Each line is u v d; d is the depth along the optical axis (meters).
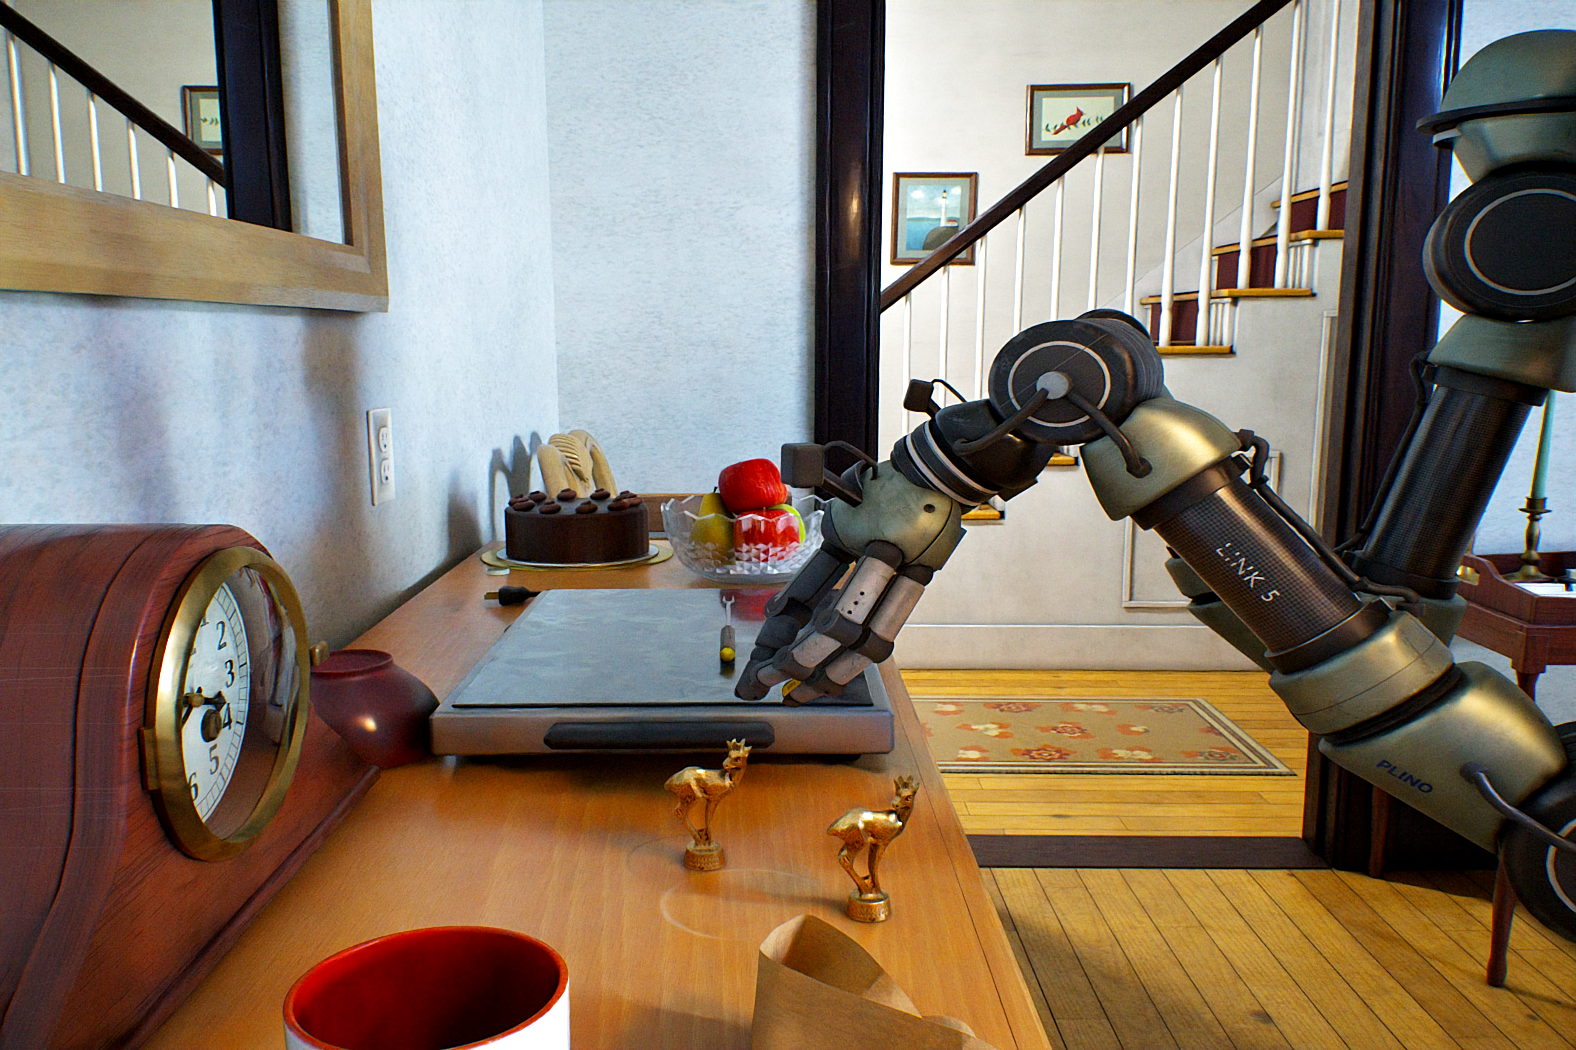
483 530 1.862
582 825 0.752
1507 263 0.871
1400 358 2.483
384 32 1.405
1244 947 2.329
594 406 2.525
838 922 0.629
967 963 0.588
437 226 1.620
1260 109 4.825
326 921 0.633
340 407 1.247
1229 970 2.245
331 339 1.224
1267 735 3.552
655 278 2.483
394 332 1.428
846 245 2.452
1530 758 0.583
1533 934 2.371
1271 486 4.128
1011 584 4.194
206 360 0.954
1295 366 4.072
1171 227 4.042
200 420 0.943
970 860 0.702
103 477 0.807
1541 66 0.846
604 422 2.530
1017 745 3.433
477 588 1.458
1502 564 2.508
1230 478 0.636
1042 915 2.455
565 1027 0.416
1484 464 0.925
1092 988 2.184
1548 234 0.859
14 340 0.712
